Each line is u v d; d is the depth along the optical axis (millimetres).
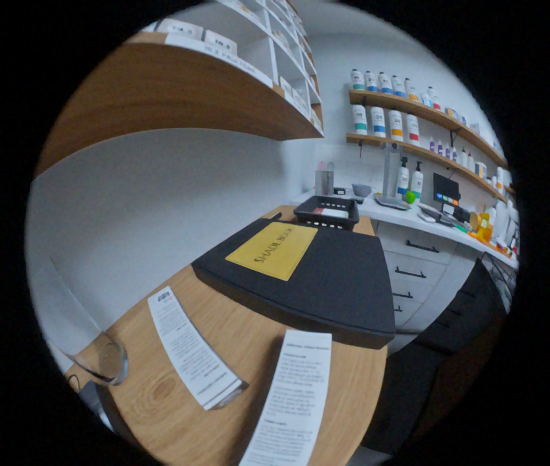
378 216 445
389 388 276
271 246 222
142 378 56
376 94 354
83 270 67
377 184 788
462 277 252
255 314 152
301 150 656
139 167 128
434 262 372
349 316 105
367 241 212
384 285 126
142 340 99
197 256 267
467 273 223
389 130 544
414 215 415
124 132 76
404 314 560
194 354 81
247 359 104
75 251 55
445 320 203
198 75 50
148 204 160
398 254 483
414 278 465
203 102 102
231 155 285
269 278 161
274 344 118
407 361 309
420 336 330
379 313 99
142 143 117
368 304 111
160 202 178
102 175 79
